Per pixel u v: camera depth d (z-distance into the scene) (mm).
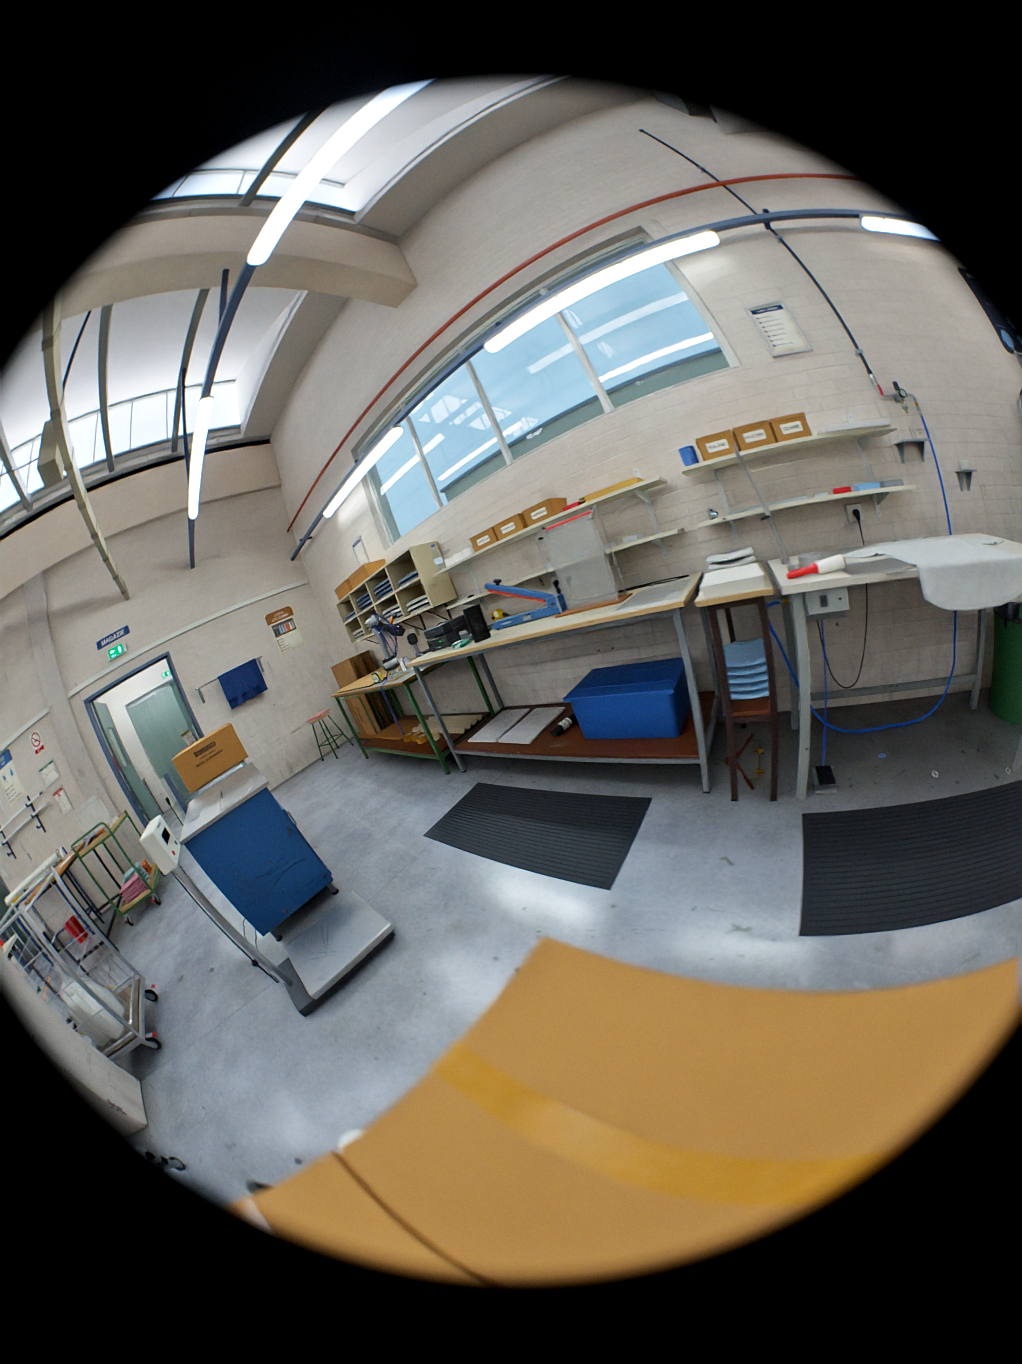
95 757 1816
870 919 503
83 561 1649
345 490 2751
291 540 4079
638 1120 114
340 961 985
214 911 762
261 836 1286
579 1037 220
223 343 740
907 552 663
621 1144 94
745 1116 76
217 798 1384
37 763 1053
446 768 2554
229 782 1621
